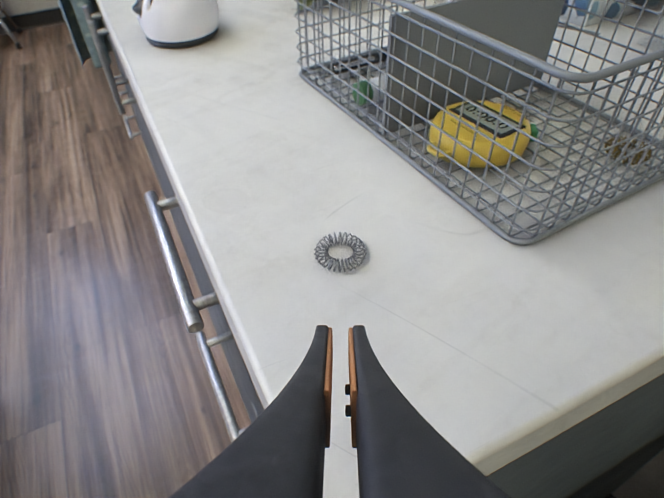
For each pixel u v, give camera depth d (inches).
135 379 48.35
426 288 9.17
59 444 43.66
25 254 62.19
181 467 41.87
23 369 49.57
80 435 44.23
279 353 8.22
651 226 10.22
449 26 9.13
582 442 13.14
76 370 49.31
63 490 40.70
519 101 8.31
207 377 48.28
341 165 12.22
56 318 54.34
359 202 11.12
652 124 12.36
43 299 56.47
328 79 15.84
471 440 7.02
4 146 82.00
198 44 18.36
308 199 11.26
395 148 12.46
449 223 10.49
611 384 7.67
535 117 13.44
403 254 9.85
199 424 44.70
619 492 34.69
